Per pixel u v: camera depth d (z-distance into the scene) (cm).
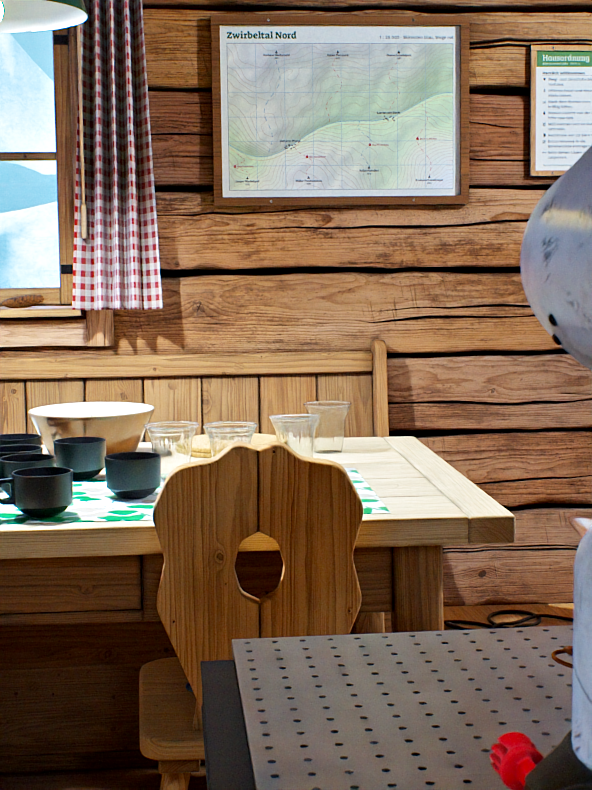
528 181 327.6
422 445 258.3
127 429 238.4
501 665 109.5
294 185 321.7
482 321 330.6
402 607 195.7
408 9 325.4
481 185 327.3
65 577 192.9
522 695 102.0
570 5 325.1
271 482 178.0
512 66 324.0
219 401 322.1
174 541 179.4
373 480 218.7
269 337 326.2
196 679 185.1
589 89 325.4
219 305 324.1
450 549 336.7
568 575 339.8
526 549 339.1
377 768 87.8
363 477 221.8
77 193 304.3
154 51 316.5
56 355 322.4
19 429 318.0
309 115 320.2
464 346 330.9
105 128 308.2
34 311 315.1
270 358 321.0
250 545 185.2
